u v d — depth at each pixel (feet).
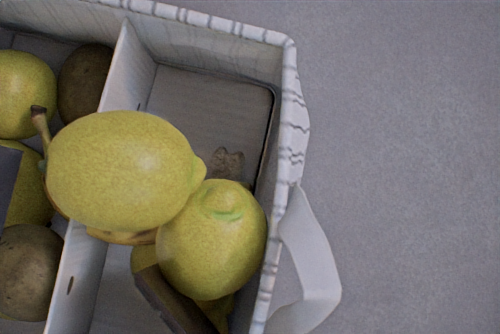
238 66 1.915
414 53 2.096
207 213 1.429
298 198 1.403
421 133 2.081
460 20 2.102
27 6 1.662
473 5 2.105
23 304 1.540
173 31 1.681
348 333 2.047
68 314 1.688
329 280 1.257
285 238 1.337
